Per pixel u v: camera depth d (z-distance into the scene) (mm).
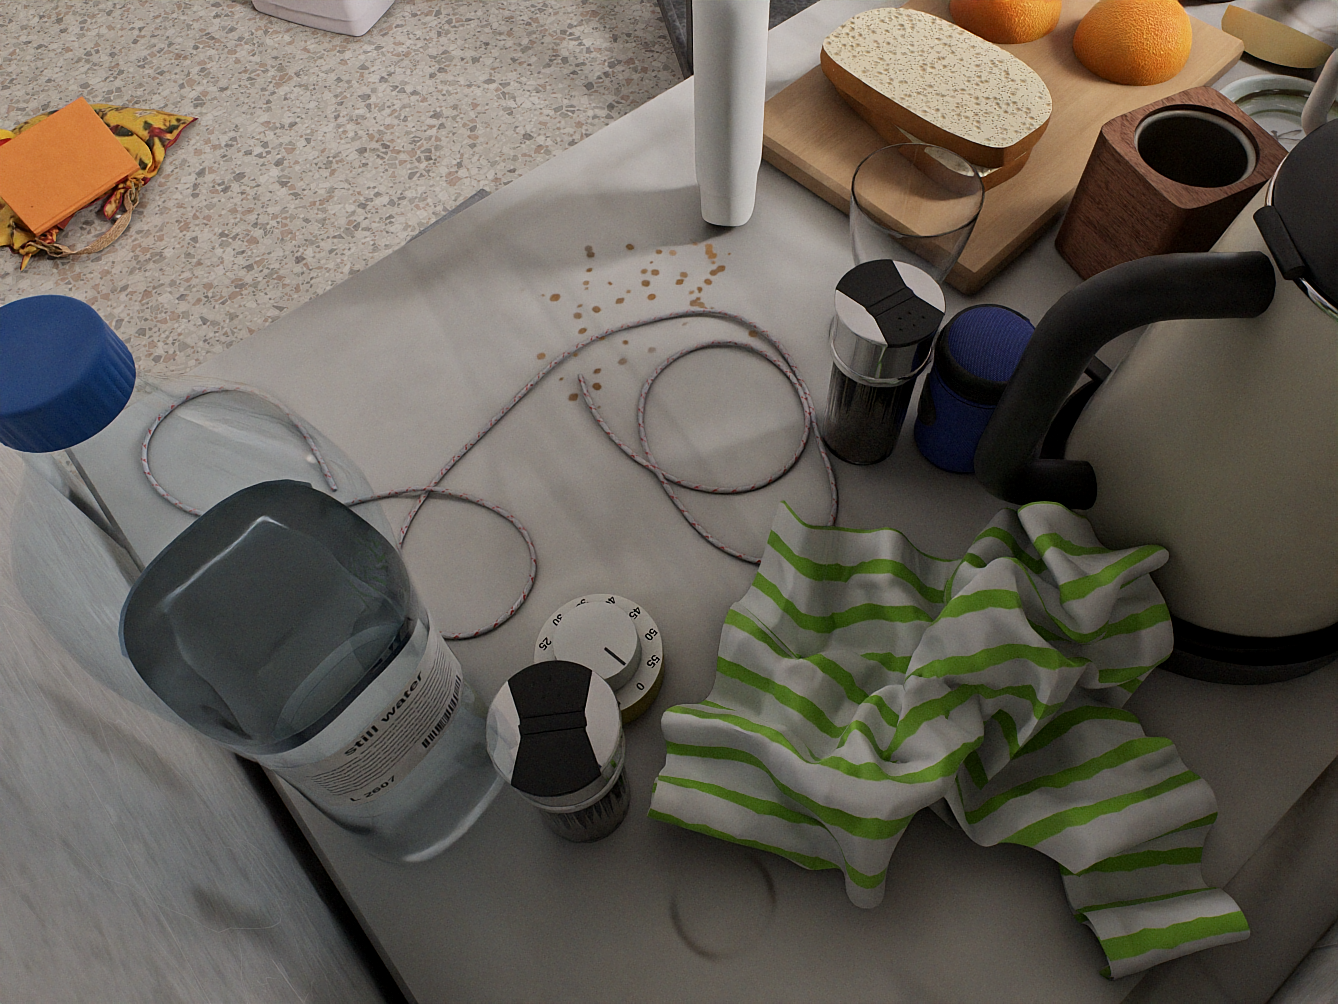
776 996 431
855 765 422
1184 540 439
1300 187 353
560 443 574
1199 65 681
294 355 613
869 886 417
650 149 690
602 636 474
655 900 452
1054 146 648
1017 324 488
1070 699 470
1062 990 428
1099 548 470
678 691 499
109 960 234
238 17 2203
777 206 659
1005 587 430
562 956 442
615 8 2169
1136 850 440
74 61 2150
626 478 561
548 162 687
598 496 556
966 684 450
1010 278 621
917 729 433
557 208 665
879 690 467
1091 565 442
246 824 429
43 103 2086
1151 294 353
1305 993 396
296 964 361
